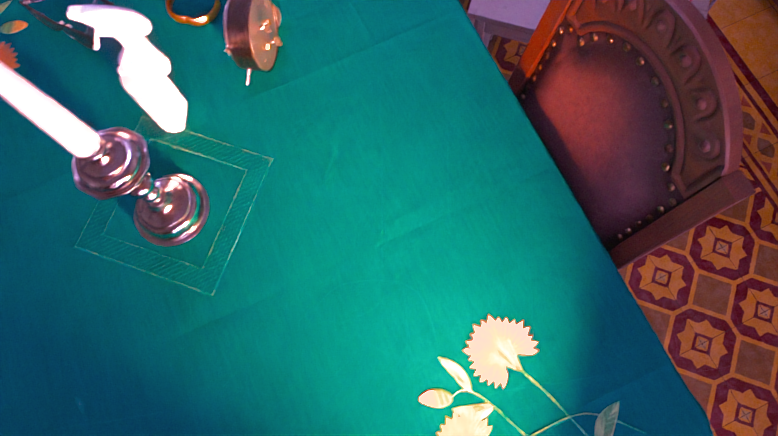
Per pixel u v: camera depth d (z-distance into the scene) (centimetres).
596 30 80.9
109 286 83.8
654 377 77.9
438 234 84.7
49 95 93.4
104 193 67.8
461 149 88.6
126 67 75.5
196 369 80.0
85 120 91.9
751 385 147.9
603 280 82.0
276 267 84.0
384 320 81.3
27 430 78.2
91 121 91.8
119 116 91.9
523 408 77.3
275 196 87.2
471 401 77.7
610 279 82.0
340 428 77.2
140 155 68.6
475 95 91.3
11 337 82.0
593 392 77.6
